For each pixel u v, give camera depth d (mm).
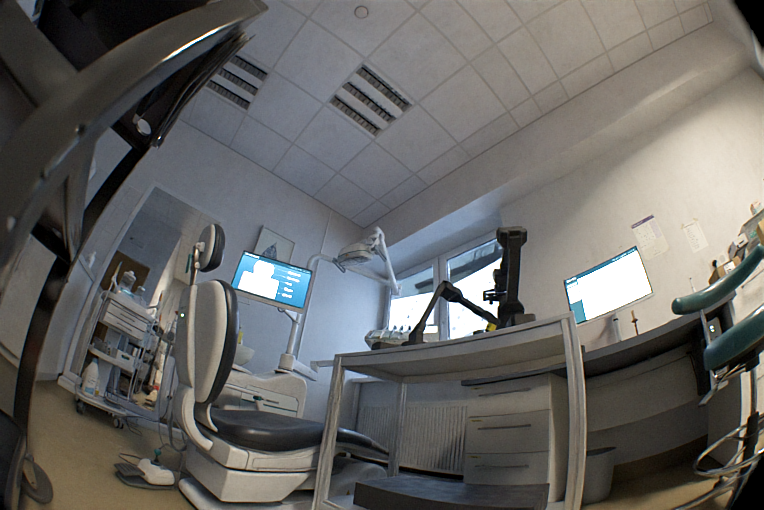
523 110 2066
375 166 2907
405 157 2758
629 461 713
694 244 857
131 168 576
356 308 3228
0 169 55
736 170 518
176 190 2255
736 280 280
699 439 371
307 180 3179
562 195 1915
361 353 1028
